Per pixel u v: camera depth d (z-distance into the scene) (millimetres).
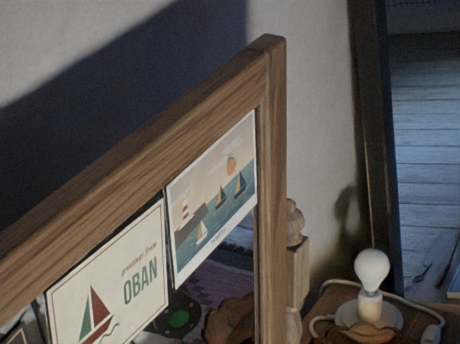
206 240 883
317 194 1387
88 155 870
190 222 848
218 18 1020
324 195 1412
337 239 1506
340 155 1433
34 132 795
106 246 738
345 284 1396
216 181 874
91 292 734
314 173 1358
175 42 956
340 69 1356
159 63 939
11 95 759
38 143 803
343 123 1414
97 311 747
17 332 663
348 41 1358
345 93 1394
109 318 765
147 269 801
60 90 813
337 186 1452
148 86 931
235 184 909
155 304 826
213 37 1020
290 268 1063
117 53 873
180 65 975
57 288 693
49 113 807
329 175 1412
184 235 844
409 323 1333
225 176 887
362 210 1580
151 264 805
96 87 857
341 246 1530
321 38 1272
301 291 1091
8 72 750
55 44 793
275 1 1129
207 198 866
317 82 1294
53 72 799
